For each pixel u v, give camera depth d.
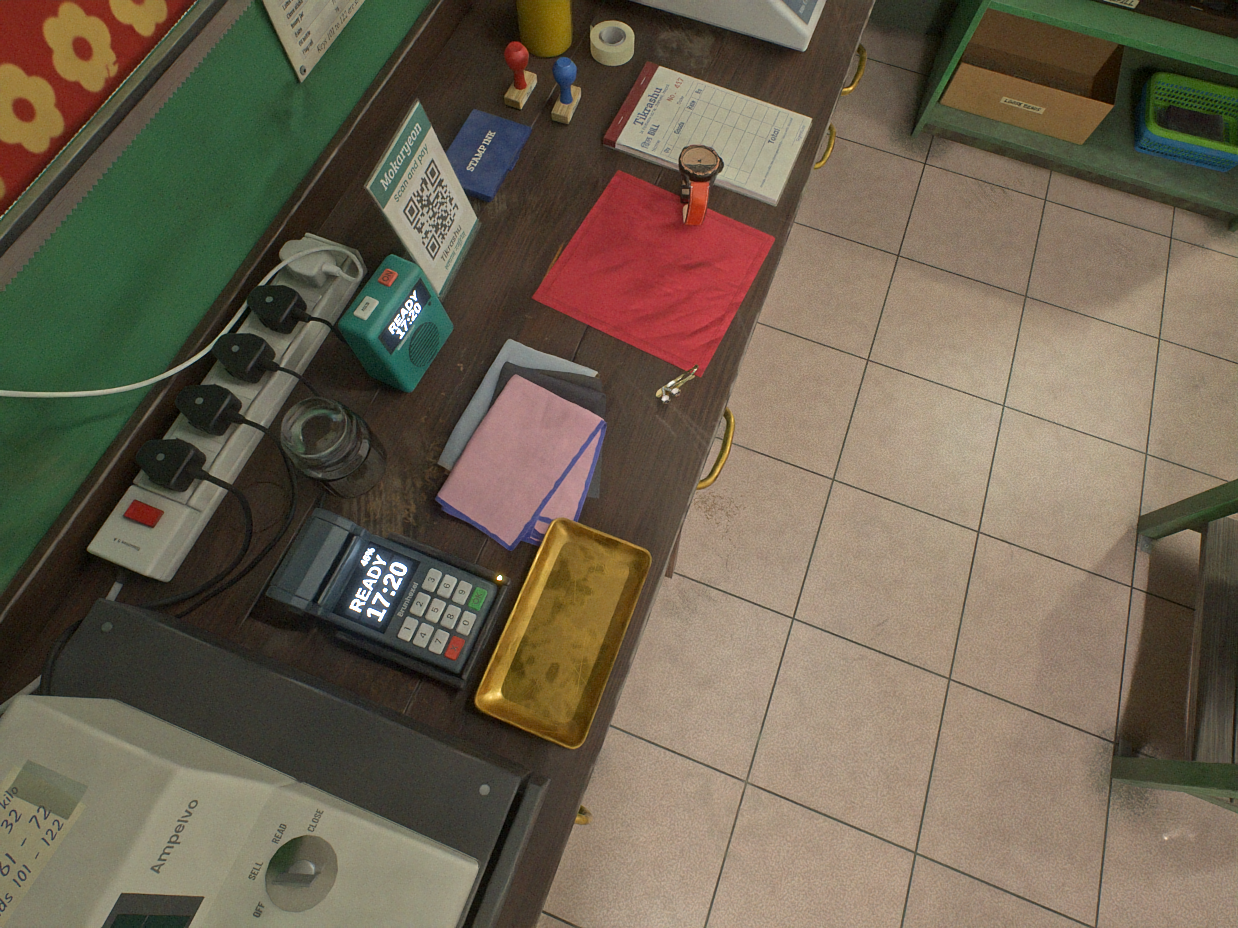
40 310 0.514
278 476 0.658
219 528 0.638
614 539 0.627
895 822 1.339
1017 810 1.354
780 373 1.692
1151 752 1.400
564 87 0.799
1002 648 1.466
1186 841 1.343
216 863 0.414
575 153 0.814
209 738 0.484
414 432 0.679
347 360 0.705
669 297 0.743
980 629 1.479
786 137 0.821
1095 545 1.555
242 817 0.424
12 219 0.318
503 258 0.757
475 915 0.500
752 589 1.496
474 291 0.740
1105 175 1.882
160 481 0.591
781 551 1.528
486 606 0.590
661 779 1.354
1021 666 1.454
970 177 1.937
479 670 0.599
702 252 0.767
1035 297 1.796
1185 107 1.927
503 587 0.602
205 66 0.573
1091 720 1.419
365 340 0.606
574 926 1.261
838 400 1.669
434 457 0.670
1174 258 1.854
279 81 0.654
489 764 0.484
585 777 0.571
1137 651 1.473
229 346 0.639
